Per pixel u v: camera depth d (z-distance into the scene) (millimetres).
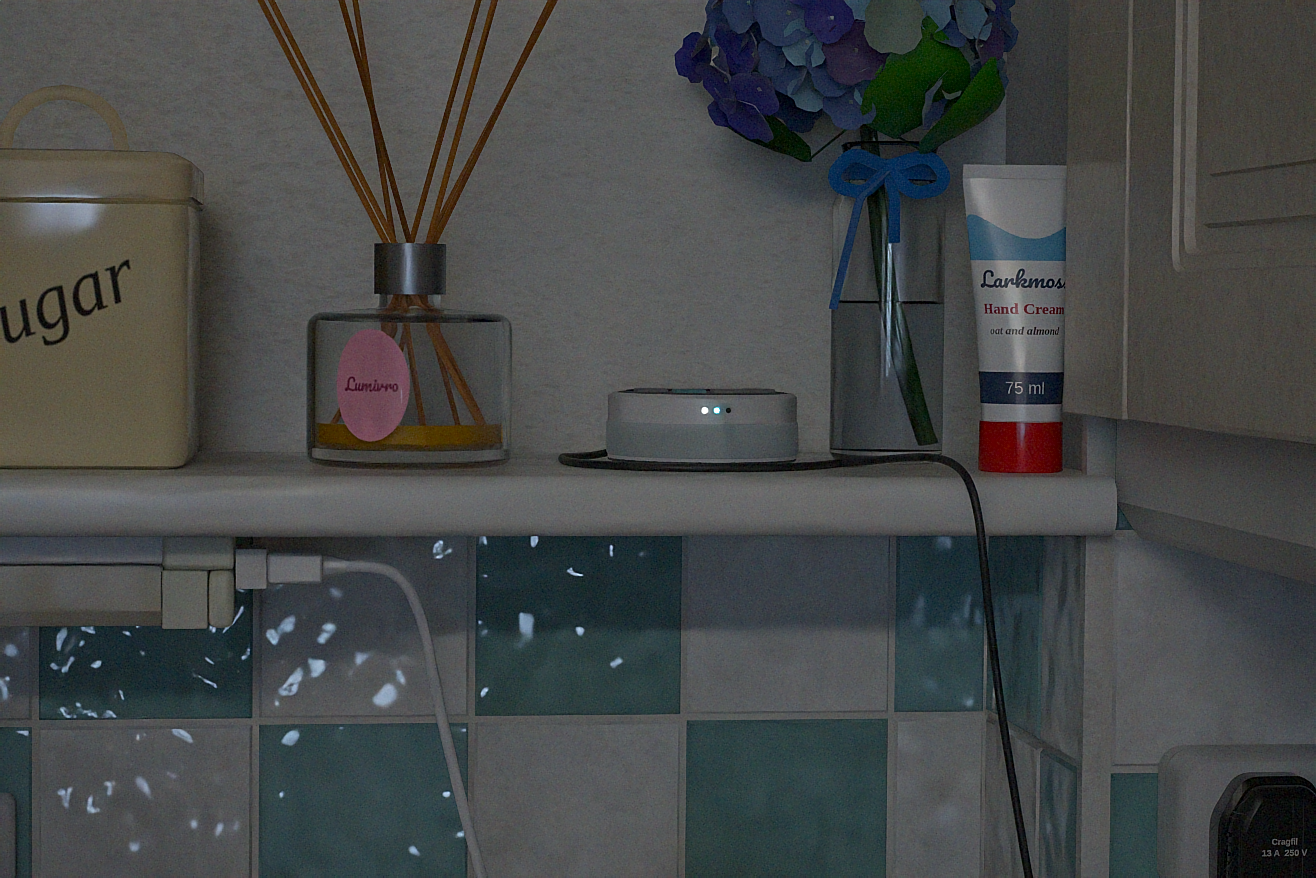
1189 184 1070
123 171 1191
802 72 1254
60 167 1188
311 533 1170
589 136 1375
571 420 1380
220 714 1357
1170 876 1223
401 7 1361
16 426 1193
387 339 1214
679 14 1378
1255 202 995
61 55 1341
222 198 1354
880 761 1400
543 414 1378
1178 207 1076
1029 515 1206
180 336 1202
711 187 1384
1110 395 1155
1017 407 1238
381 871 1370
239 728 1359
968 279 1403
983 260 1248
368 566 1217
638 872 1387
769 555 1388
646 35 1377
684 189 1382
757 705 1391
